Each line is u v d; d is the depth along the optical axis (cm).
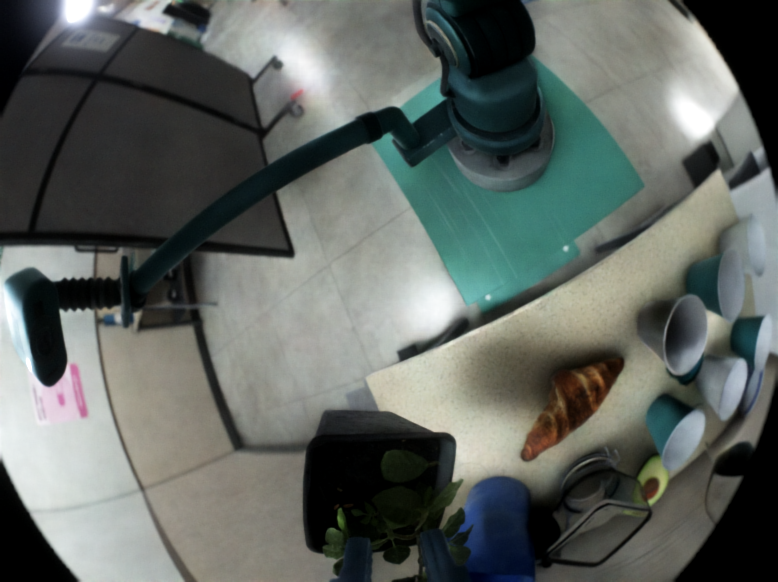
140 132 61.3
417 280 111.1
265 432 171.9
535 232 28.6
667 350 15.0
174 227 68.6
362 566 6.5
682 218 14.9
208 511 70.7
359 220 124.7
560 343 25.0
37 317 6.0
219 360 201.3
